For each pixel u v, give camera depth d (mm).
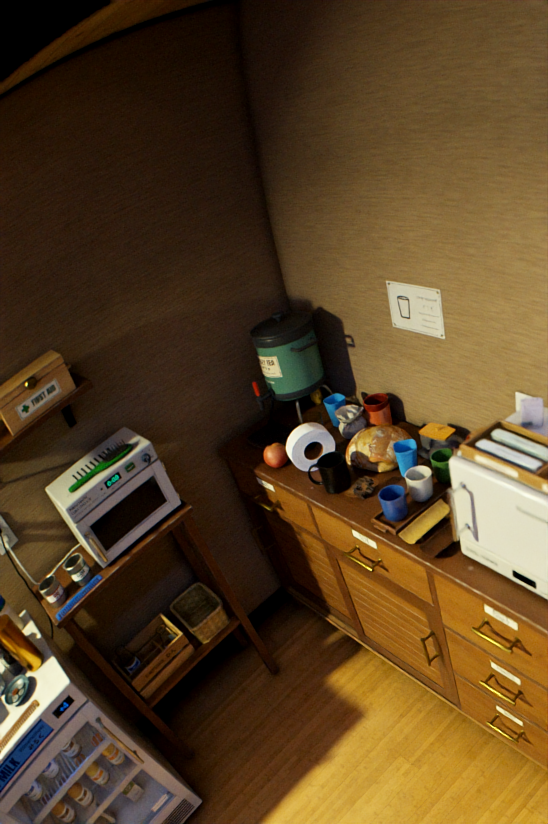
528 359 1319
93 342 1159
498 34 631
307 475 1638
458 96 797
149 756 1609
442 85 783
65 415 1216
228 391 1664
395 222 1168
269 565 2286
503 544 1298
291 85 877
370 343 1585
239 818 1965
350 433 1692
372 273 1350
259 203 1276
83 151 702
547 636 1338
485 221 1054
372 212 1171
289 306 1640
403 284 1328
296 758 2090
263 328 1460
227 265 1352
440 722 2171
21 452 1155
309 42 734
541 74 691
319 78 841
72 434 1274
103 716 1385
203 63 733
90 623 1671
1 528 1208
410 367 1575
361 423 1693
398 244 1224
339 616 2261
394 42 703
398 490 1476
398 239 1210
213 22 606
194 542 1631
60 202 772
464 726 2163
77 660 1687
